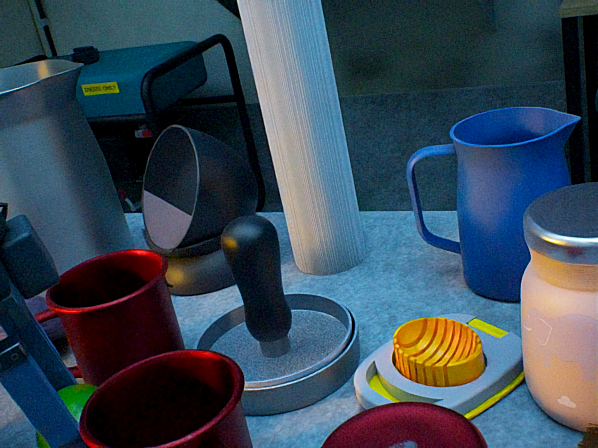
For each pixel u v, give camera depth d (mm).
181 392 475
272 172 2708
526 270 464
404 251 702
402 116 2433
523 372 511
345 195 669
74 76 722
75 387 504
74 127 733
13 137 697
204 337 588
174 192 698
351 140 2537
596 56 2095
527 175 554
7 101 683
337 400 528
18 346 411
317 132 638
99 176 756
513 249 573
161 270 572
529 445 456
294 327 597
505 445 460
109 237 766
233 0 2221
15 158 701
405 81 2386
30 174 707
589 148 2210
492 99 2301
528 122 609
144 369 465
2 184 706
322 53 624
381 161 2530
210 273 699
